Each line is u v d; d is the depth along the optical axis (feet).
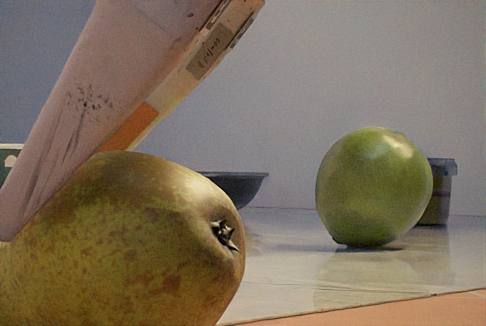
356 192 2.665
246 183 4.095
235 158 5.132
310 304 1.670
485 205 4.499
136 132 1.225
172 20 0.987
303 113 4.941
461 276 2.108
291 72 4.972
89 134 1.028
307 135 4.931
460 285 1.955
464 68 4.543
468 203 4.537
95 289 1.052
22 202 1.052
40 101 5.250
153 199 1.064
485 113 4.497
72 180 1.087
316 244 2.847
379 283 1.968
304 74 4.937
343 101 4.836
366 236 2.706
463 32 4.545
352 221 2.688
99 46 1.005
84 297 1.055
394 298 1.758
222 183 4.016
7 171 3.557
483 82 4.501
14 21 5.135
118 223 1.054
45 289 1.069
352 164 2.675
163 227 1.055
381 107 4.740
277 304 1.665
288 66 4.980
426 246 2.833
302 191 4.946
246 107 5.099
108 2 0.995
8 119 5.122
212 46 1.222
